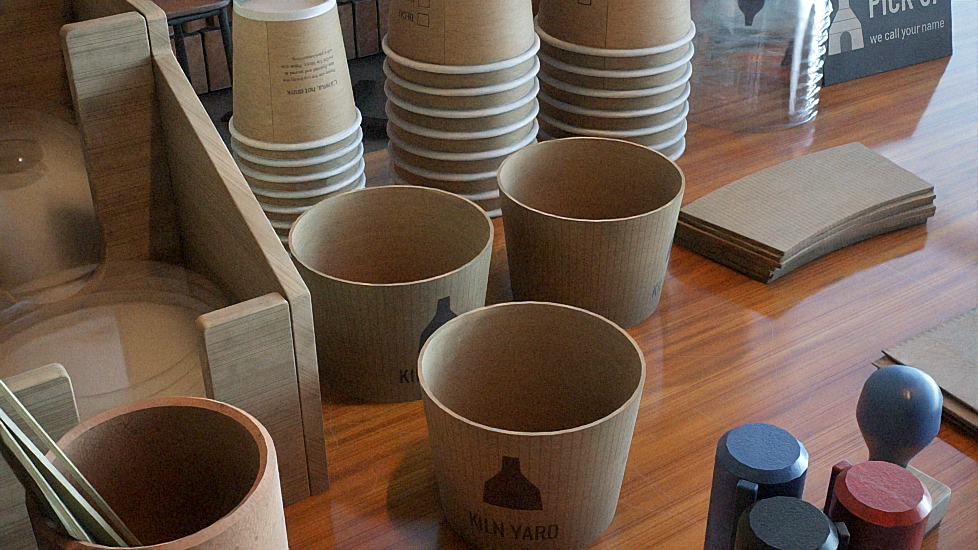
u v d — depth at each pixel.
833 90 0.752
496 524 0.389
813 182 0.598
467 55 0.558
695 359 0.498
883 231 0.590
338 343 0.461
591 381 0.428
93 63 0.422
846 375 0.488
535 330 0.430
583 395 0.433
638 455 0.444
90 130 0.433
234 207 0.401
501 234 0.591
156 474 0.328
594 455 0.374
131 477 0.324
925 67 0.787
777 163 0.660
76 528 0.270
